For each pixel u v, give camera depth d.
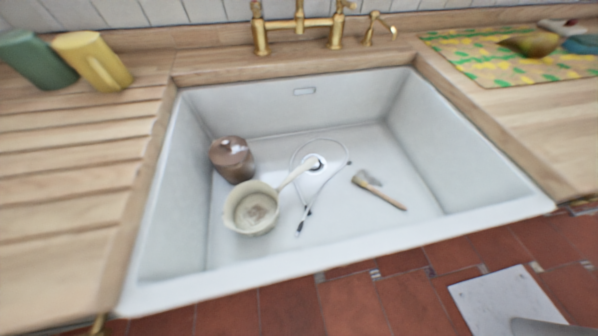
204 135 0.590
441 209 0.545
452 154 0.486
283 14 0.535
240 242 0.486
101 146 0.327
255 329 0.874
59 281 0.214
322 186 0.578
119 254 0.247
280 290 0.962
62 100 0.396
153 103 0.396
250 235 0.467
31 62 0.370
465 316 0.906
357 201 0.557
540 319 0.905
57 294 0.207
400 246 0.281
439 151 0.522
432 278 1.005
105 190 0.283
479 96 0.432
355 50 0.550
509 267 1.042
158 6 0.466
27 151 0.323
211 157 0.485
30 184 0.283
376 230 0.510
